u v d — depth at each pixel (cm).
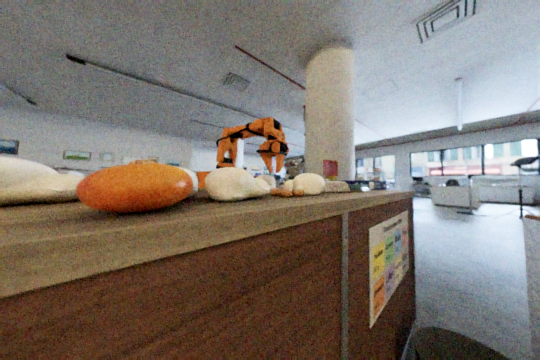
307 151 257.8
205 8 192.4
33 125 495.5
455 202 405.9
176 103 434.0
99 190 10.3
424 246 152.9
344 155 223.7
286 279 18.3
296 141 822.8
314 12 194.8
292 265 19.0
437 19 198.4
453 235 187.2
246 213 14.5
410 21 203.6
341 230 26.7
